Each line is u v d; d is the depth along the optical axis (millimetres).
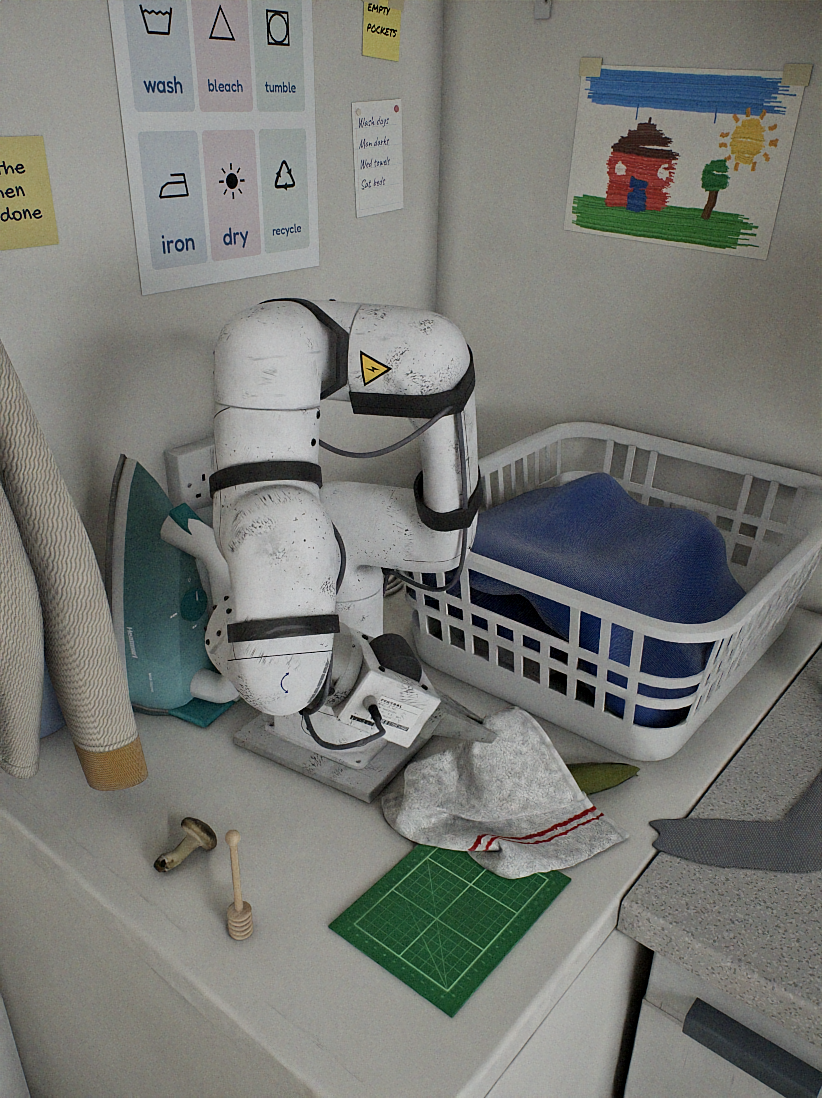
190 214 1084
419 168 1373
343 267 1312
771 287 1153
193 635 1020
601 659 921
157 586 971
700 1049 893
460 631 1129
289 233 1212
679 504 1302
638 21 1146
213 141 1079
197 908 787
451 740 998
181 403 1160
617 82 1187
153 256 1063
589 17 1183
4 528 714
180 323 1122
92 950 912
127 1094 1006
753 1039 825
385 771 931
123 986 889
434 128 1372
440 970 731
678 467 1322
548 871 827
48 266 969
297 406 654
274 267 1210
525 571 983
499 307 1424
